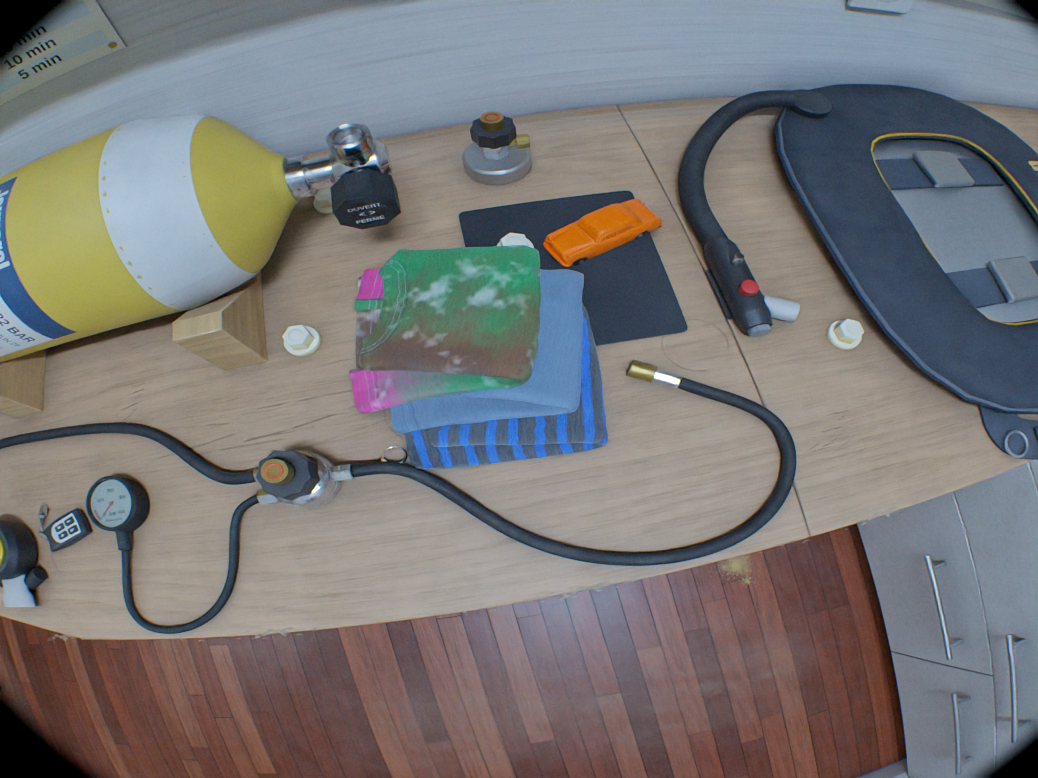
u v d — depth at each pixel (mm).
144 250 361
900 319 486
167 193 350
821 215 528
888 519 1044
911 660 978
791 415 491
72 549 448
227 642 1182
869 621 1183
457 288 511
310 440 488
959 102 609
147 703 1106
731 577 1237
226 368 505
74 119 430
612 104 626
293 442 487
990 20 468
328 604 438
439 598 441
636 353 512
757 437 484
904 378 501
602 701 1140
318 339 514
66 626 419
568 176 582
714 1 469
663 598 1224
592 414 475
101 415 496
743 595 1221
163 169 346
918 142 602
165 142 349
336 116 558
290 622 432
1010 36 494
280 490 408
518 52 518
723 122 568
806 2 470
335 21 426
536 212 562
